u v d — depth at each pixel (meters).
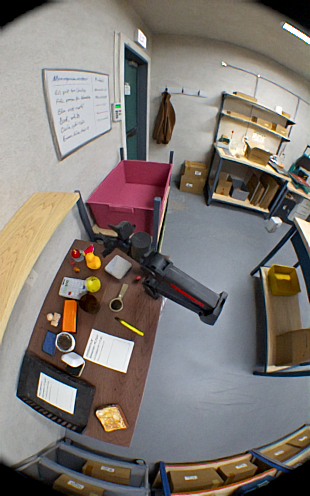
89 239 1.078
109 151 1.063
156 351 1.121
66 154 0.598
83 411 0.332
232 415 0.663
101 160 0.986
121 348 0.538
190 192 2.529
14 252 0.311
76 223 0.873
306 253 0.792
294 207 1.925
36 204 0.436
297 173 1.720
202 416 0.708
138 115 1.691
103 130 0.851
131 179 1.363
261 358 0.997
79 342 0.535
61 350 0.460
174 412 0.757
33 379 0.373
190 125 1.896
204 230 1.989
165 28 0.511
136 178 1.347
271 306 1.129
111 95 0.766
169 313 1.338
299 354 0.635
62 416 0.289
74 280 0.700
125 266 0.742
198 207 2.284
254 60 0.685
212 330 1.230
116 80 0.719
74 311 0.584
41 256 0.607
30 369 0.401
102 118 0.780
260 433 0.407
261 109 1.321
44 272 0.637
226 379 0.923
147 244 0.450
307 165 1.403
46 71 0.223
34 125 0.357
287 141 1.413
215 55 0.846
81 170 0.789
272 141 1.656
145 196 1.263
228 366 1.001
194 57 0.959
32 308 0.547
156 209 0.728
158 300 0.678
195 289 0.445
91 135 0.745
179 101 1.612
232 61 0.847
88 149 0.788
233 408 0.714
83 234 0.981
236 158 1.593
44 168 0.508
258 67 0.761
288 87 0.785
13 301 0.246
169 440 0.551
